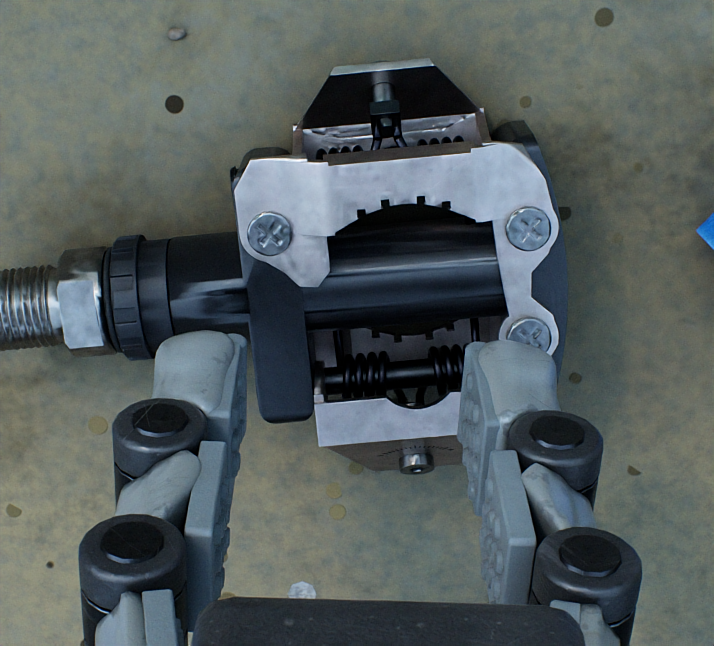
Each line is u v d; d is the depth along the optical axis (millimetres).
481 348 220
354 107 253
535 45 256
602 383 275
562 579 174
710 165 262
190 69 257
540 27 255
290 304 247
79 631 291
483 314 251
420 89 249
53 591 288
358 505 282
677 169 262
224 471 195
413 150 238
